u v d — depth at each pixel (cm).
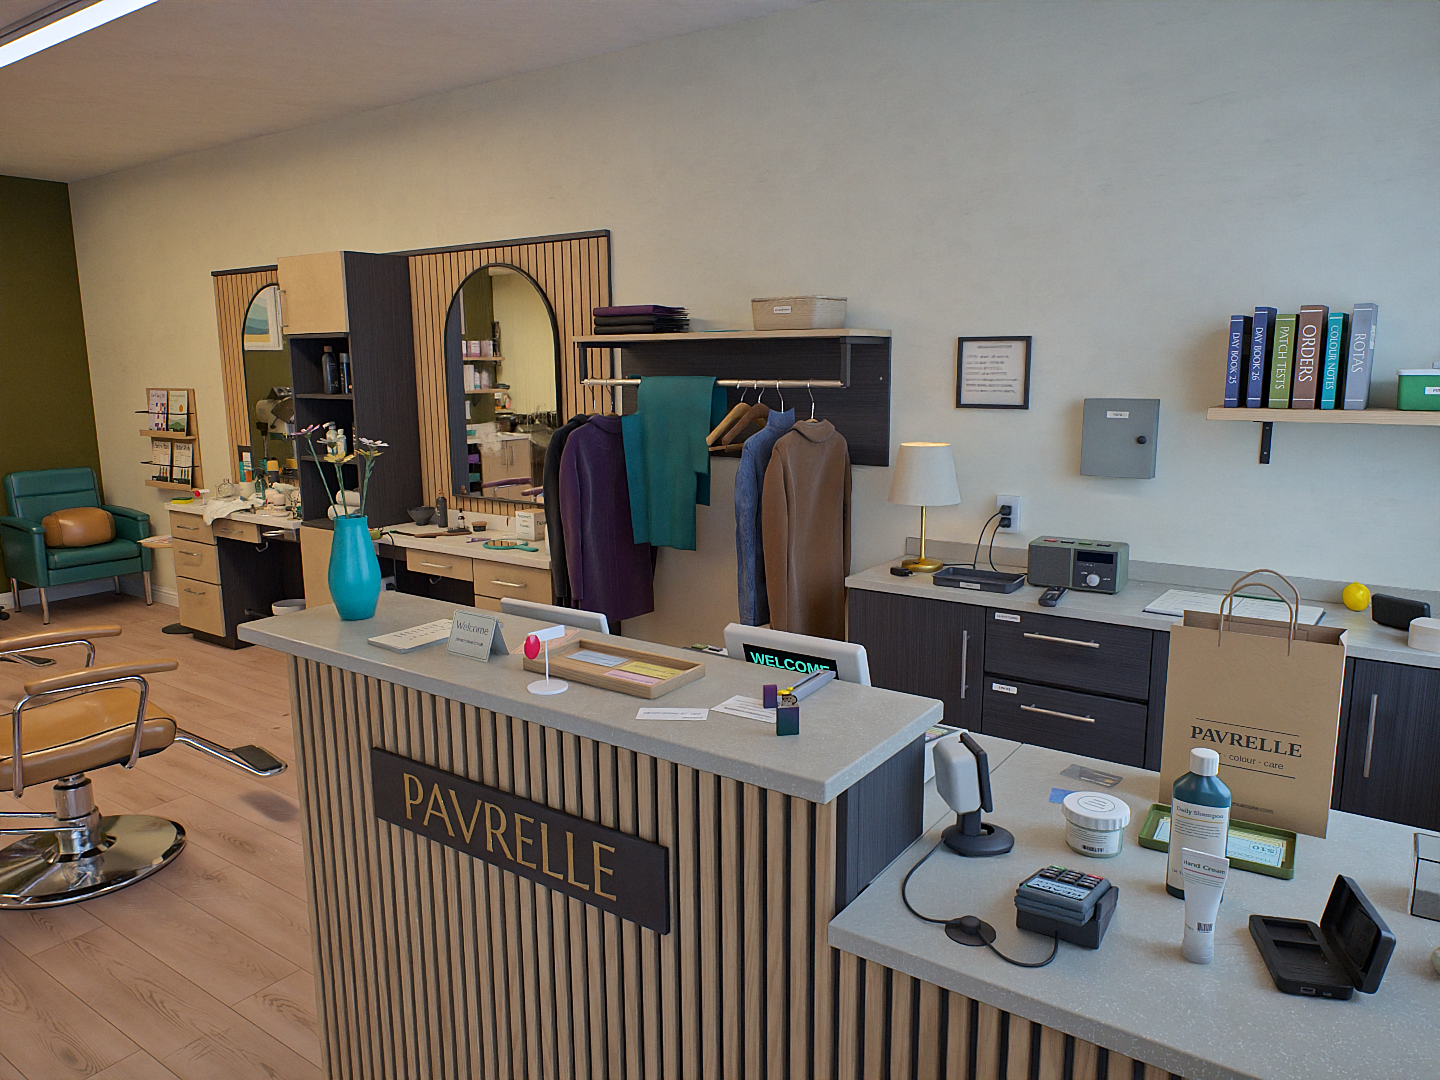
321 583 491.8
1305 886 128.9
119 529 670.0
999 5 304.3
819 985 128.1
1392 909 123.4
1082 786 159.4
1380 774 236.4
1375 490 266.7
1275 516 281.2
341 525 183.7
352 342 454.3
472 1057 174.3
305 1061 229.7
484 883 165.7
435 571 436.2
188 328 602.3
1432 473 259.0
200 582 557.0
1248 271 276.3
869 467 352.4
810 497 334.0
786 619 322.3
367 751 179.3
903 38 322.9
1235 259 277.7
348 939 192.5
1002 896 127.2
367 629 180.4
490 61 402.0
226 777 387.2
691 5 340.3
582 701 141.4
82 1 322.7
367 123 480.7
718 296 378.6
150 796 370.9
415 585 495.3
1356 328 248.0
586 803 148.2
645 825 141.9
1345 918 115.4
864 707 138.0
